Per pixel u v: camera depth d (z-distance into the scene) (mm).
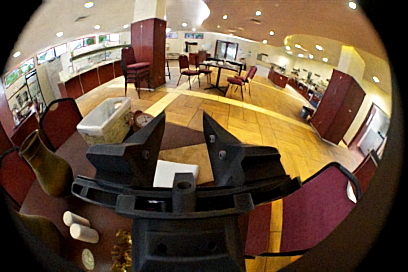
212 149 101
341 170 234
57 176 158
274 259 512
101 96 2581
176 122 1857
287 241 299
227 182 74
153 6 1436
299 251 209
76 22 973
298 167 1346
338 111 1449
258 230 433
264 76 7624
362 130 1316
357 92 868
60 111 445
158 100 2420
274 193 68
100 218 207
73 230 100
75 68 2974
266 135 1849
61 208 160
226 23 3472
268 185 53
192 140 496
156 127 92
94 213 210
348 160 1503
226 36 6941
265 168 56
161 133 108
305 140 1901
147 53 2234
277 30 2409
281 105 3221
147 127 87
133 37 1971
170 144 466
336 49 1160
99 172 53
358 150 2050
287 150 1610
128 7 1670
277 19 1609
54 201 158
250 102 2881
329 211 199
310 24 949
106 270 95
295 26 1470
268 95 3780
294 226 325
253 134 1826
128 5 1539
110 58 4908
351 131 1852
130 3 1457
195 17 3542
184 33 7451
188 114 2071
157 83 2887
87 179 55
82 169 303
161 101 2390
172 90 2933
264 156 56
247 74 2492
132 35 1933
